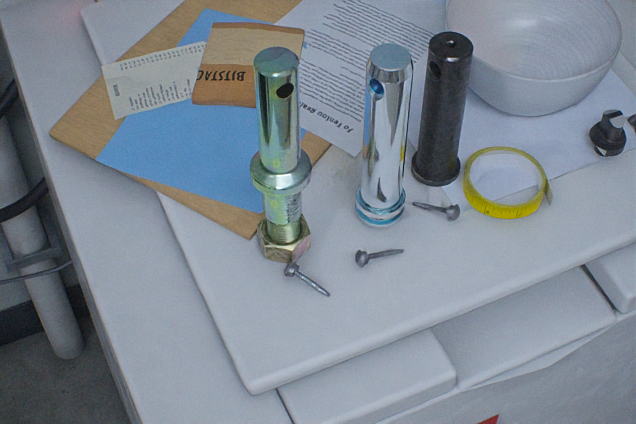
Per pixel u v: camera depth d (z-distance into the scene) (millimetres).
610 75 891
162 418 685
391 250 755
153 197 811
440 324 774
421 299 734
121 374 760
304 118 838
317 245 762
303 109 845
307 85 864
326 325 717
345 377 712
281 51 618
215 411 691
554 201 796
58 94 883
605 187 807
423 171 798
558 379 821
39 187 1371
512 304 788
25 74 899
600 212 790
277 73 606
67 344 1703
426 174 798
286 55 616
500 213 778
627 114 860
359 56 889
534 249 765
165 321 736
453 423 787
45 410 1672
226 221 769
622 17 974
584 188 806
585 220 785
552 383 822
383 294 735
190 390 700
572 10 881
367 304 729
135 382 703
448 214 774
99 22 918
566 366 807
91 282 757
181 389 701
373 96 672
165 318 738
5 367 1722
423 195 796
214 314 723
